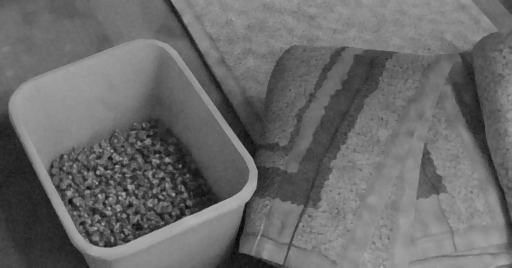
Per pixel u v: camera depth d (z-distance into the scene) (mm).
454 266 474
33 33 625
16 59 609
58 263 507
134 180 534
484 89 500
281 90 500
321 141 475
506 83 485
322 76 495
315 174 469
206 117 495
